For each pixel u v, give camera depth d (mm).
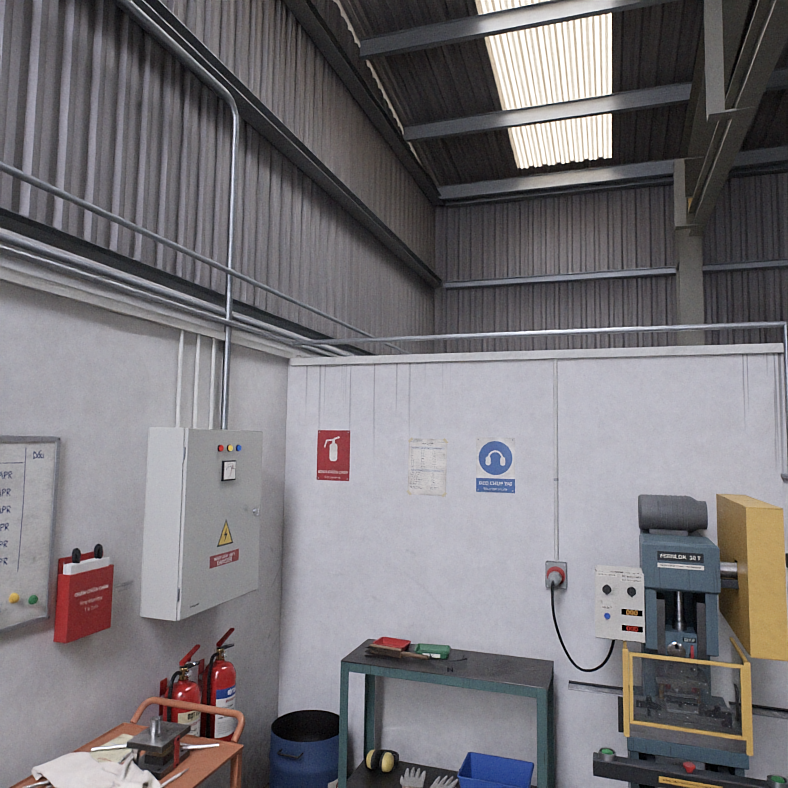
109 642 2370
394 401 3482
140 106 2799
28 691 2041
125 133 2679
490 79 5570
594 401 3149
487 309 7222
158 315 2604
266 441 3468
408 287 6447
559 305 6978
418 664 2842
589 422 3148
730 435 2945
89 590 2211
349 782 2894
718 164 4343
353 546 3487
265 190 3775
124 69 2685
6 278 1949
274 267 3868
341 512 3527
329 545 3533
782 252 6320
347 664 2868
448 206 7396
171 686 2536
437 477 3369
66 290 2164
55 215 2354
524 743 3120
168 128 2942
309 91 4347
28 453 2036
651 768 2261
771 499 2871
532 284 7070
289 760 3018
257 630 3358
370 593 3434
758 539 2229
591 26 4927
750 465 2909
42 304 2108
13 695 1990
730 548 2552
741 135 3937
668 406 3039
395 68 5533
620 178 6614
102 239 2549
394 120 6110
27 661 2038
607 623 2491
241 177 3524
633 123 6039
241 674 3208
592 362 3167
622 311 6759
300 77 4221
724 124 4225
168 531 2511
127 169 2691
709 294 6499
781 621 2187
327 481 3569
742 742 2271
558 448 3185
